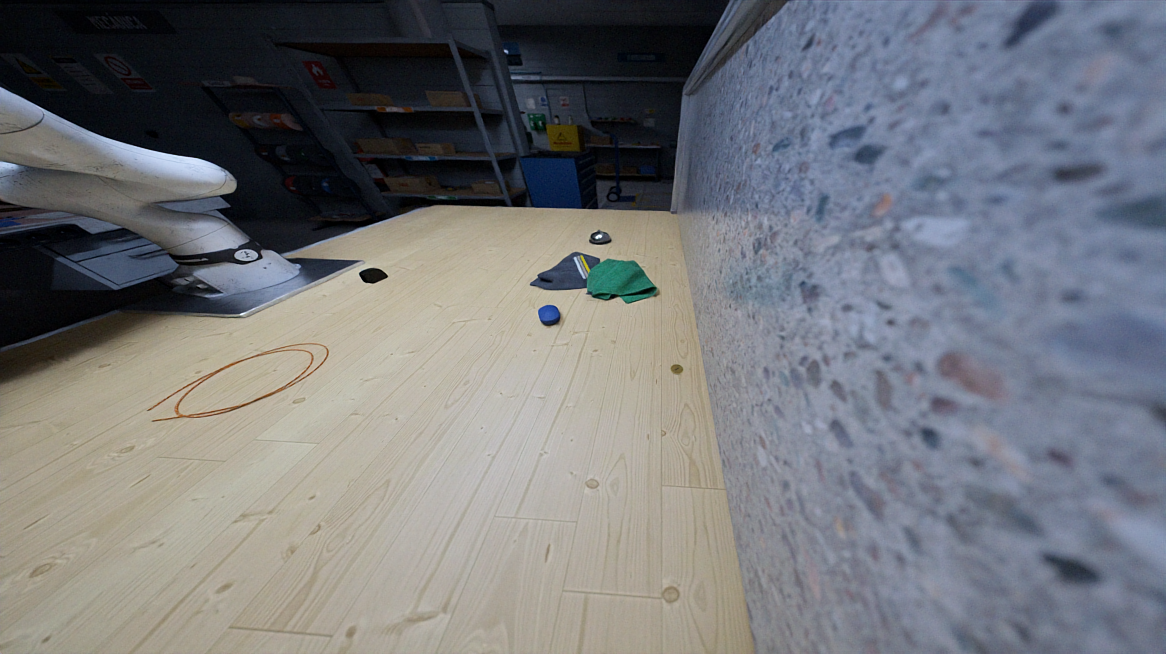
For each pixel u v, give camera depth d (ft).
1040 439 0.229
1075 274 0.215
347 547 0.898
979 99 0.287
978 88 0.289
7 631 0.742
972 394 0.278
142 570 0.846
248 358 1.597
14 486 1.034
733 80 1.312
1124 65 0.198
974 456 0.273
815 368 0.539
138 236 3.737
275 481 1.060
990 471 0.260
